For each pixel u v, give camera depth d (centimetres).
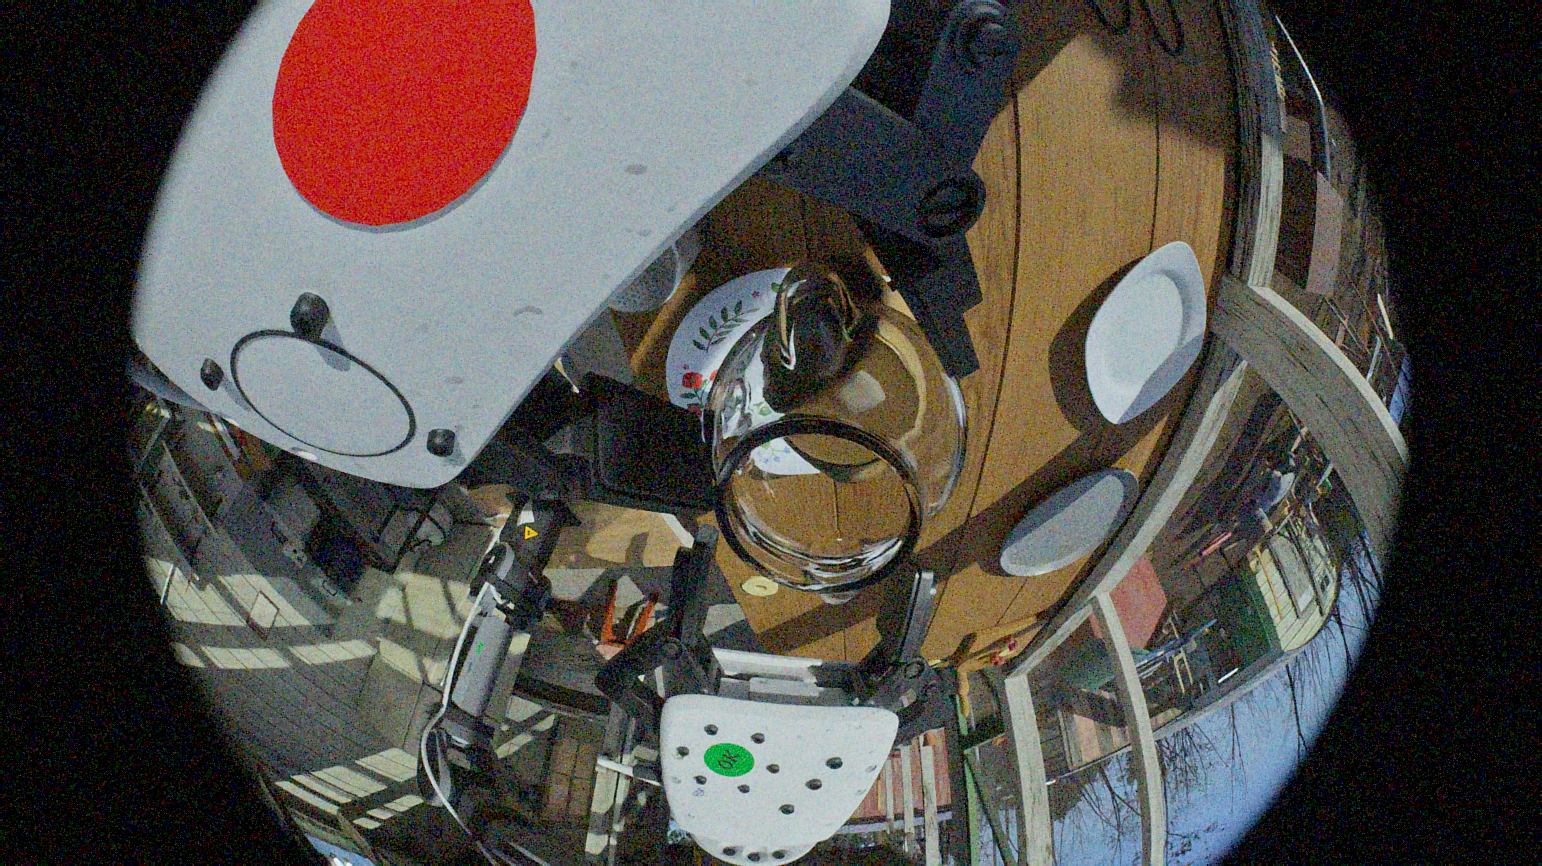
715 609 251.5
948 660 89.5
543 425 8.0
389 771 86.0
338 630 106.5
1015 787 71.0
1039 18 16.6
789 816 11.4
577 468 8.5
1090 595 62.7
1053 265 29.6
